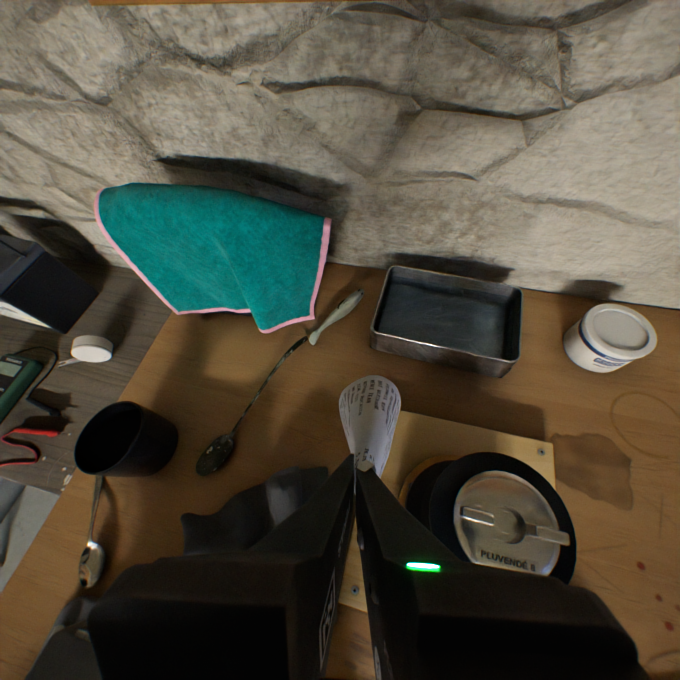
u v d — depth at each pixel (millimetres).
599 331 384
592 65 253
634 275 420
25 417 572
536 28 242
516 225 397
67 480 512
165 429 381
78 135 438
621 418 383
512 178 347
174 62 326
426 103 304
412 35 263
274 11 271
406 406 409
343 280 520
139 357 618
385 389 140
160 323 655
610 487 349
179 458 398
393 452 366
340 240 495
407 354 430
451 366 423
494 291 441
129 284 715
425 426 378
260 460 390
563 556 206
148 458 355
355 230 469
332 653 299
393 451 366
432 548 65
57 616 328
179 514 366
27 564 353
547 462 349
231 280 414
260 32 286
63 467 523
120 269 740
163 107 372
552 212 370
